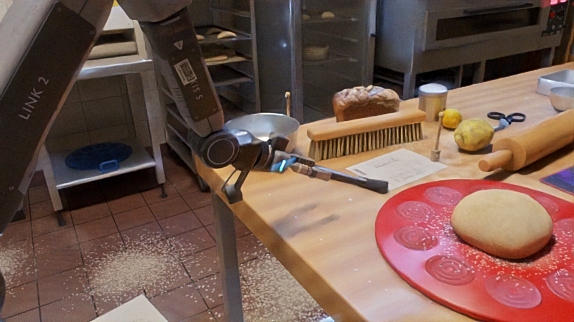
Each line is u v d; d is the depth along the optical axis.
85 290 1.942
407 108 1.296
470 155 0.986
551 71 1.647
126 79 2.796
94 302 1.874
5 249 2.236
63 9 0.388
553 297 0.561
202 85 0.549
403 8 2.693
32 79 0.379
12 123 0.373
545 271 0.606
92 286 1.964
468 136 0.970
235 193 0.693
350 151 1.006
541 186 0.849
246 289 1.921
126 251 2.197
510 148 0.893
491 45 3.067
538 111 1.243
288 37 2.574
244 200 0.832
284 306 1.822
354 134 0.994
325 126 0.981
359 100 1.103
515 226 0.619
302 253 0.676
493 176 0.892
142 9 0.468
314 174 0.709
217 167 0.612
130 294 1.911
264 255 2.140
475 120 0.984
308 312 1.788
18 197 0.387
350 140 1.000
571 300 0.555
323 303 0.641
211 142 0.588
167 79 0.548
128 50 2.265
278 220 0.763
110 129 2.986
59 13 0.386
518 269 0.612
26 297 1.910
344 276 0.625
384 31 2.880
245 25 3.033
